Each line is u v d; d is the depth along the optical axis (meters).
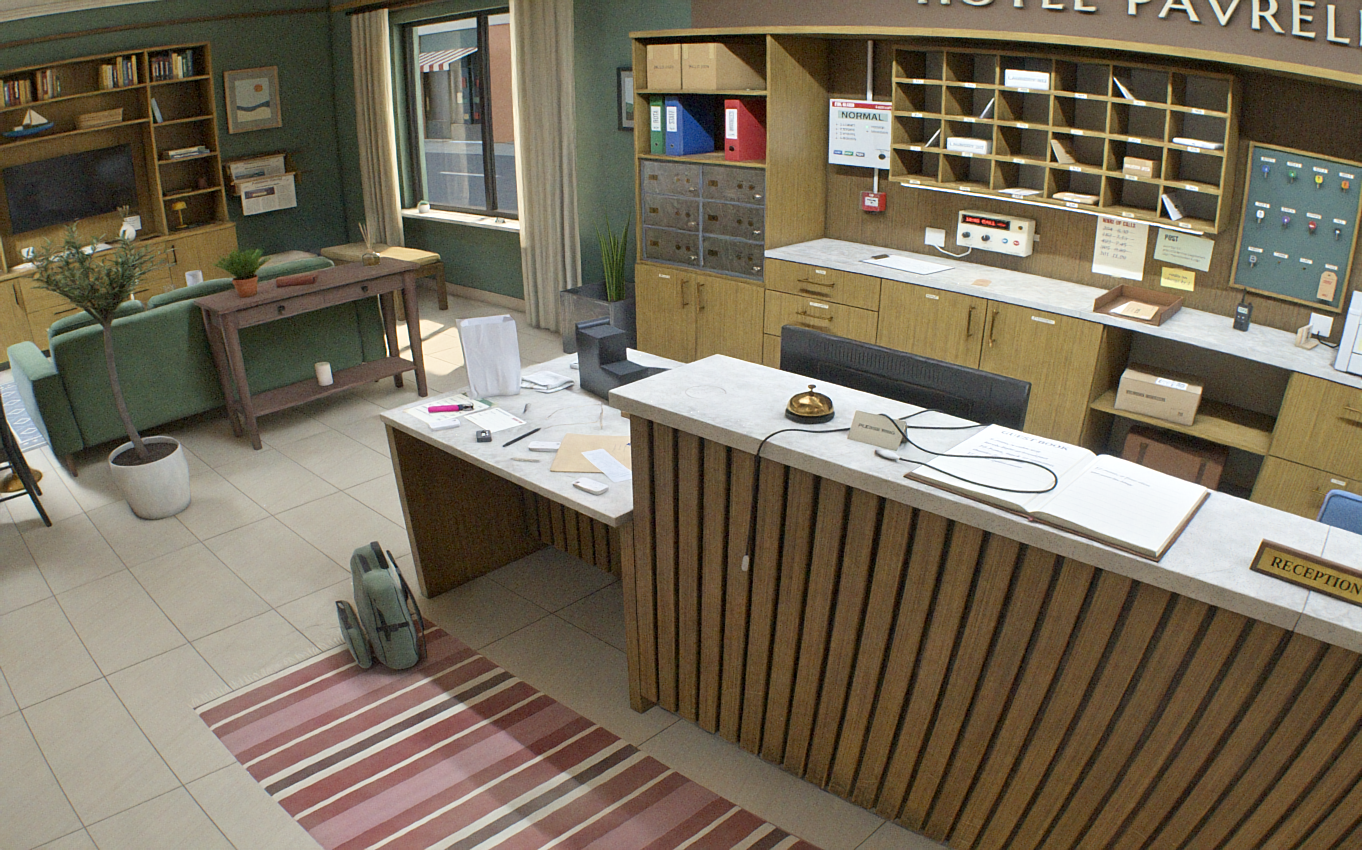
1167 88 2.713
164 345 3.632
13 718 2.034
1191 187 2.614
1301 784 1.046
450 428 2.334
